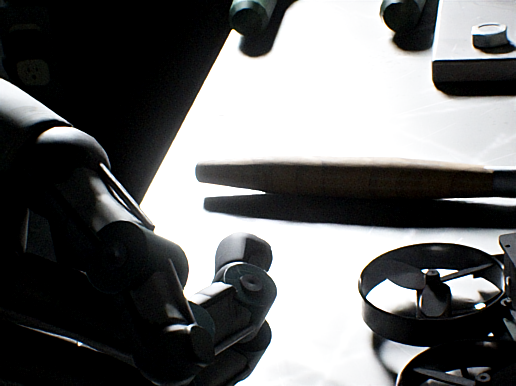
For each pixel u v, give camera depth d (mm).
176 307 271
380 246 437
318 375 373
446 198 457
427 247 406
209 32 1409
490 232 438
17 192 299
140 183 1516
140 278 271
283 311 406
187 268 284
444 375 345
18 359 298
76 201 287
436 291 383
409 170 455
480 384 334
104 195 287
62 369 301
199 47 1419
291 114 544
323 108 546
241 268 315
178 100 1455
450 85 555
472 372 367
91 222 283
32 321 287
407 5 604
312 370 376
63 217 286
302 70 588
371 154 502
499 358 357
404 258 407
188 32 1413
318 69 587
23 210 298
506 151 492
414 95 549
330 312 403
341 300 408
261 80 582
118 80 1456
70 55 1356
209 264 437
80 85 1376
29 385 300
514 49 553
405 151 501
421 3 616
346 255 433
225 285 308
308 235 448
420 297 386
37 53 1299
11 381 300
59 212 287
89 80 1462
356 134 520
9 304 287
